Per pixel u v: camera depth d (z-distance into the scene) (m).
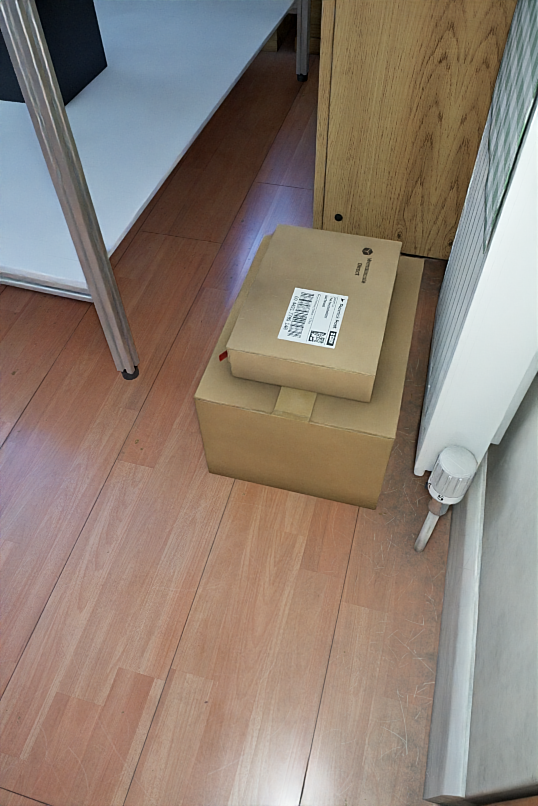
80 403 1.034
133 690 0.753
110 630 0.799
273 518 0.897
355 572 0.844
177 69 1.314
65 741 0.718
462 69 0.864
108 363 1.089
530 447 0.599
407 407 1.019
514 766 0.453
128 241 1.304
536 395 0.616
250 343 0.761
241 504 0.912
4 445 0.983
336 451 0.800
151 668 0.769
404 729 0.722
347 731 0.722
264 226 1.329
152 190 1.028
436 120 0.933
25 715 0.736
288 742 0.715
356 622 0.802
